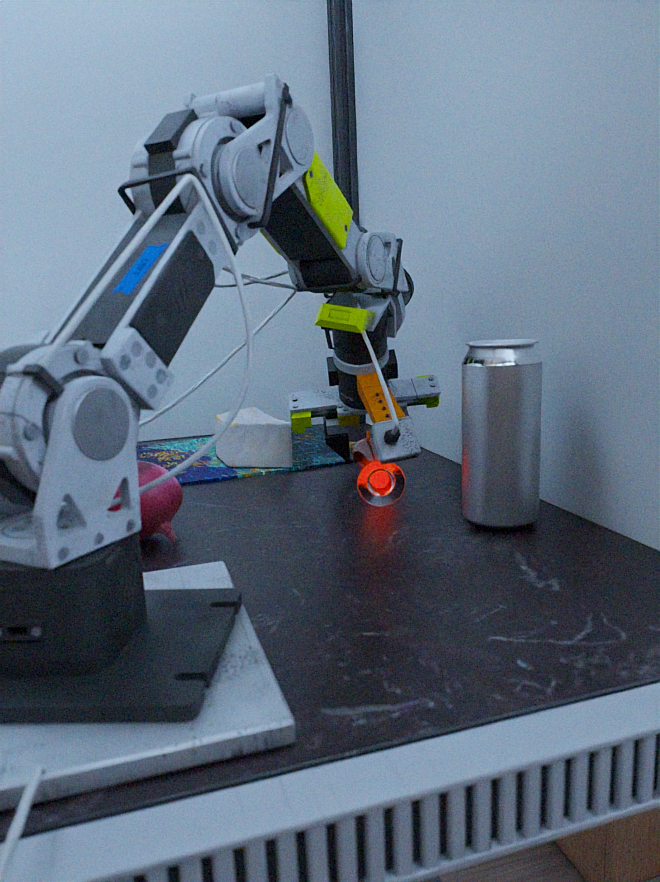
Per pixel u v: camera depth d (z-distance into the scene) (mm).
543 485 652
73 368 335
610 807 319
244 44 983
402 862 285
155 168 421
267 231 568
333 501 683
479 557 520
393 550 542
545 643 387
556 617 418
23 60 906
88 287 403
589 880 1203
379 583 480
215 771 293
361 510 650
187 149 407
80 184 953
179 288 395
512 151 645
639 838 1145
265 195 449
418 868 290
